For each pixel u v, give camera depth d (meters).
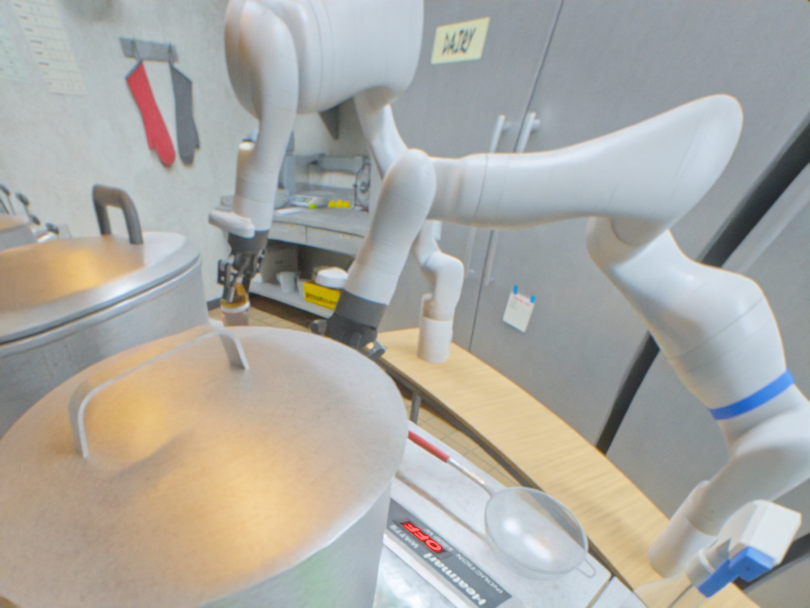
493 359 1.639
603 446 1.647
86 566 0.164
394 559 0.421
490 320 1.512
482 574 0.458
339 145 2.169
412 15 0.529
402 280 1.707
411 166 0.387
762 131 0.799
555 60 0.945
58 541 0.170
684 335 0.451
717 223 0.872
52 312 0.306
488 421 0.970
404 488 0.618
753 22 0.767
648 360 1.288
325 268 2.792
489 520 0.585
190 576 0.161
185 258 0.374
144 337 0.385
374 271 0.505
